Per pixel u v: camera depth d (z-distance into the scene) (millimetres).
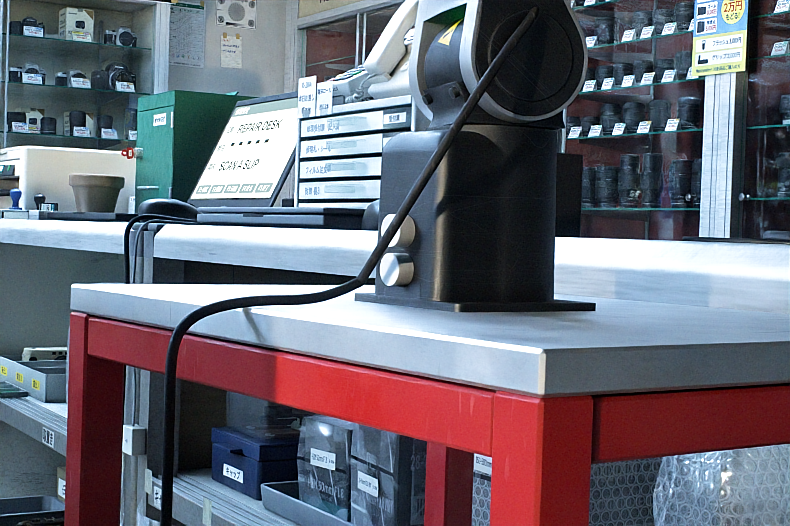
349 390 514
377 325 502
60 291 2639
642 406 449
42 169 2872
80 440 739
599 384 435
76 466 743
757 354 481
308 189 2006
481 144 629
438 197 619
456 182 619
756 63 3723
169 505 567
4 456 3278
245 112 2385
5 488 3282
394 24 1896
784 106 3587
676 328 543
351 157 2035
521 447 427
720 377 469
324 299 609
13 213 2446
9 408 2249
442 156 591
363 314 565
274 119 2251
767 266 763
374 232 1189
